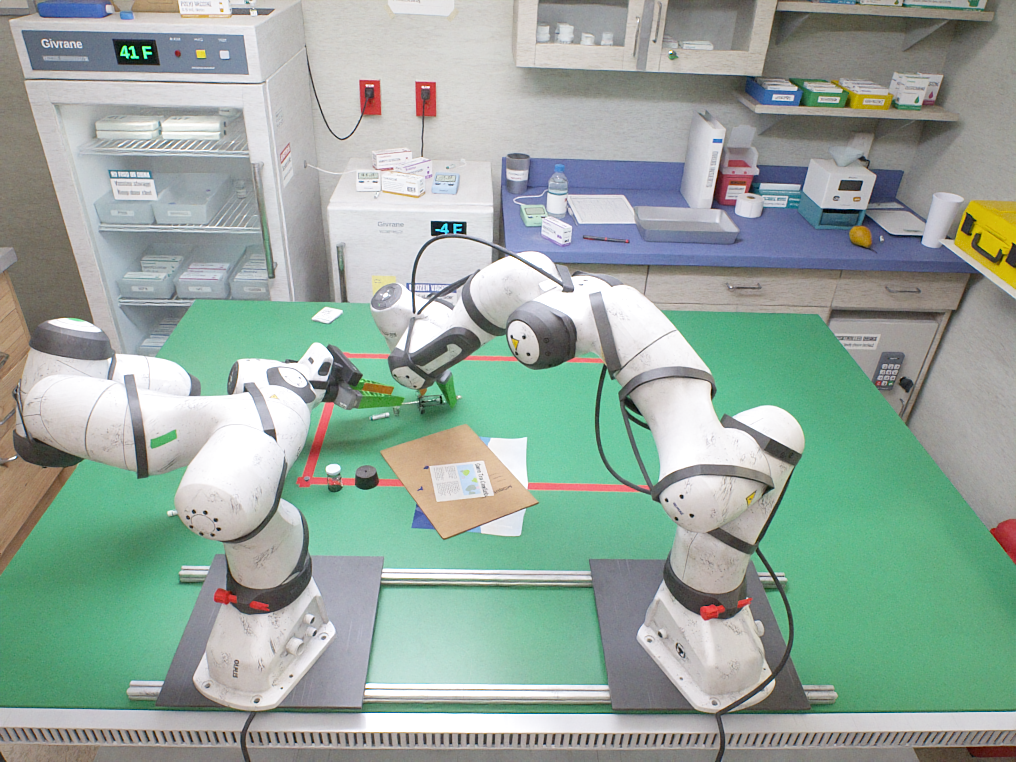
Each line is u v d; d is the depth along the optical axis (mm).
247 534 940
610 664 1132
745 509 959
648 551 1369
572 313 1072
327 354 1464
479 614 1235
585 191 2718
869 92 2391
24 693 1080
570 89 2580
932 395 2609
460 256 2314
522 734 1069
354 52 2496
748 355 1983
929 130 2641
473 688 1096
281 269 2226
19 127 2598
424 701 1091
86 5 1871
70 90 1929
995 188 2299
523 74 2549
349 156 2689
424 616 1228
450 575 1277
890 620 1253
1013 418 2210
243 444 930
